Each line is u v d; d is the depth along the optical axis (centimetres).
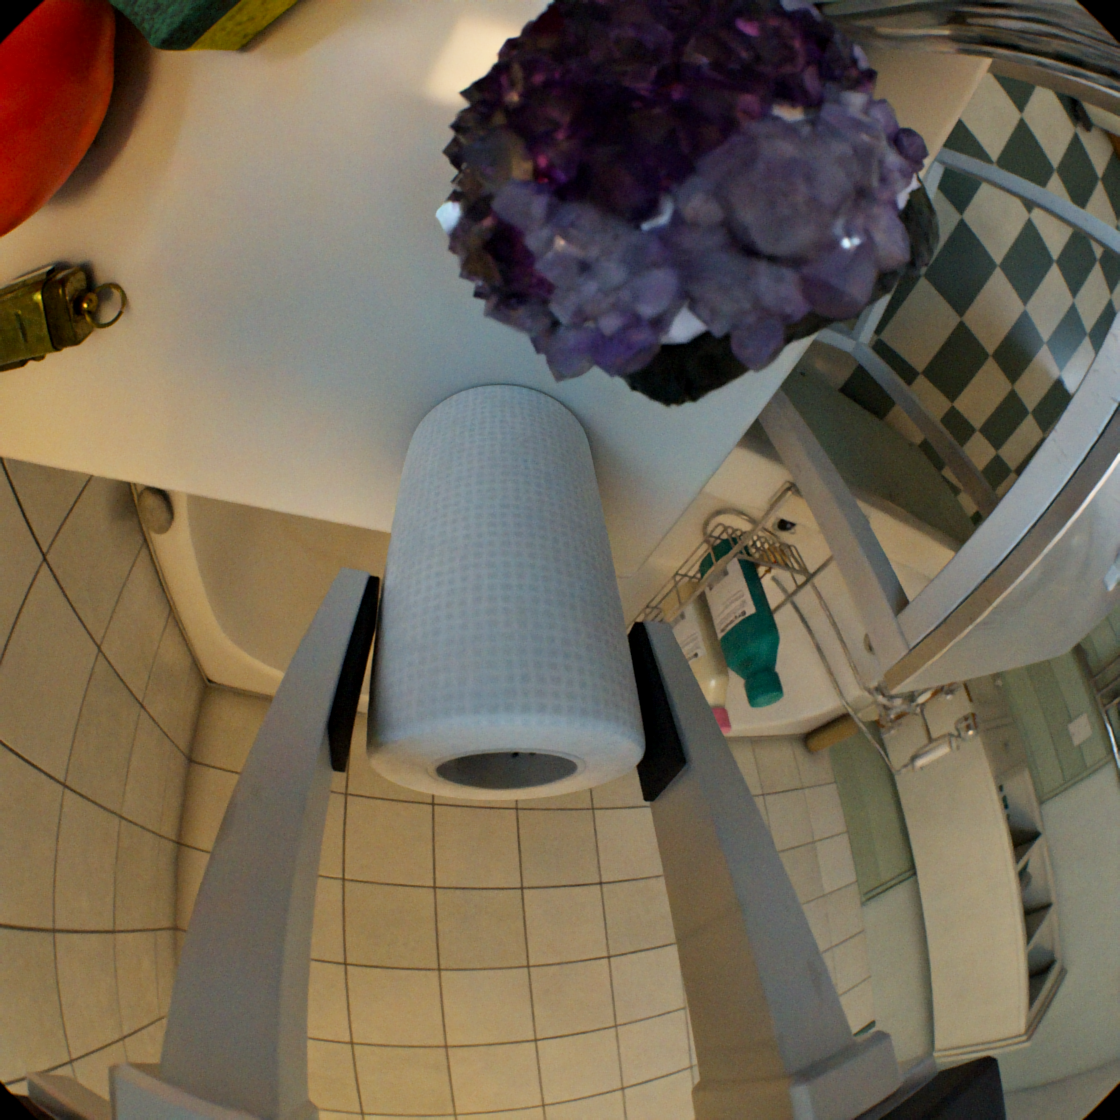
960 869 86.0
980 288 74.0
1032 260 63.1
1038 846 84.7
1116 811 61.2
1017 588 18.4
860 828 106.4
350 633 6.9
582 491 9.1
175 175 5.1
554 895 74.5
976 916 73.2
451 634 6.5
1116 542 16.6
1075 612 24.2
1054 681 102.1
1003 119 36.6
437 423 9.9
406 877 67.6
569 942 69.2
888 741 127.1
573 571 7.5
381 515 13.2
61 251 5.0
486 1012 55.9
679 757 7.0
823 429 65.8
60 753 24.7
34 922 12.7
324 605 7.2
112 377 8.1
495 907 69.6
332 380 9.8
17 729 18.5
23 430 8.0
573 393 10.8
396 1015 50.5
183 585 51.0
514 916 69.6
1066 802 83.1
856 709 111.4
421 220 7.4
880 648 28.6
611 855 83.1
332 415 10.5
